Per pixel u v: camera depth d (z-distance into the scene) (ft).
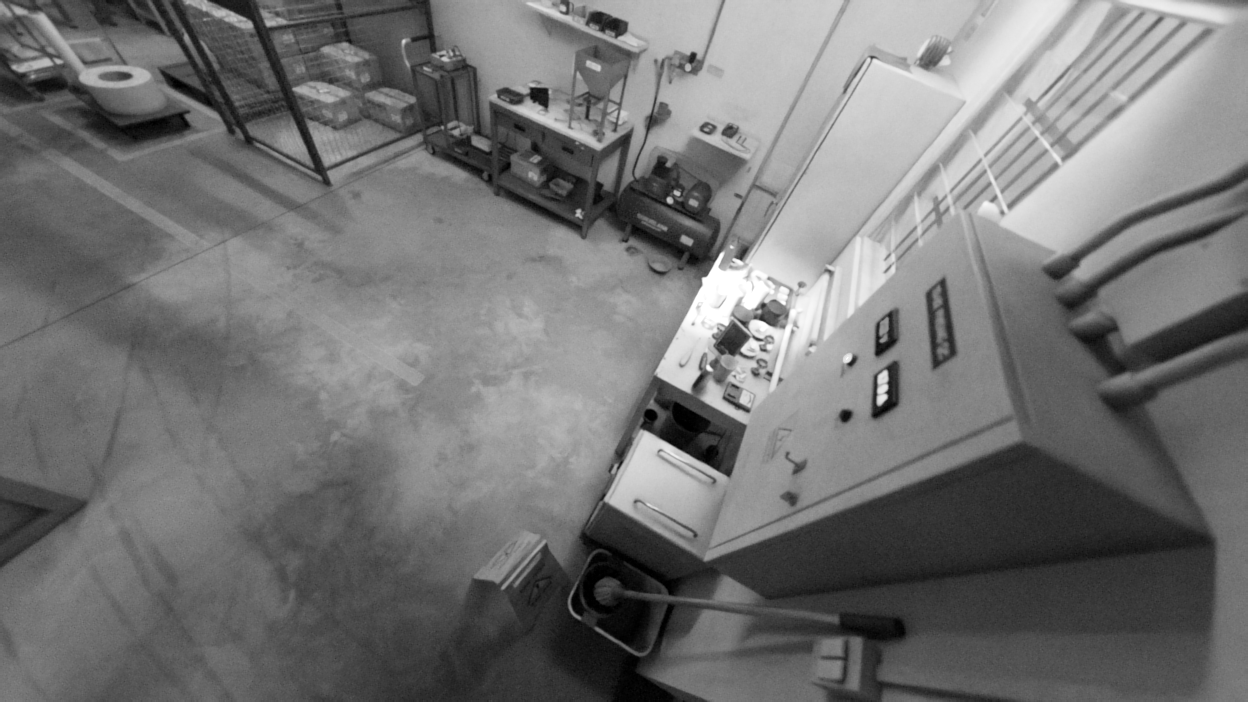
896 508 1.636
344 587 5.222
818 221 6.199
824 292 5.395
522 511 6.304
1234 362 1.236
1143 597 1.167
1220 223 1.365
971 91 4.512
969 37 5.552
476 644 5.175
